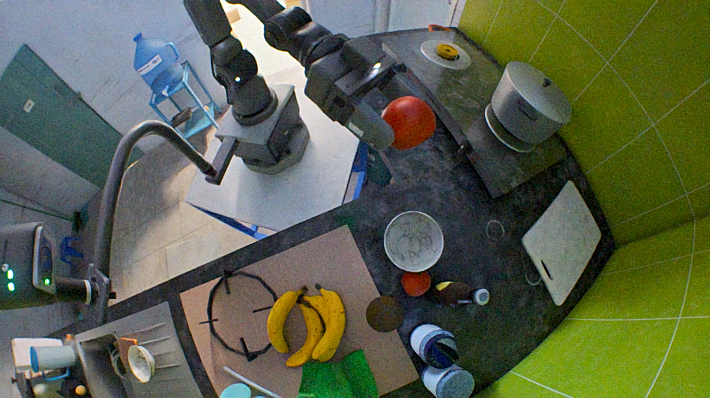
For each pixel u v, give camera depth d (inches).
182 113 47.95
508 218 21.86
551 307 18.35
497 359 16.94
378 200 22.42
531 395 11.02
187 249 51.71
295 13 7.71
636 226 16.00
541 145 21.52
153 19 28.17
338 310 16.76
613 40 10.39
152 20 28.20
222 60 13.71
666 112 7.63
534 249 20.23
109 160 51.05
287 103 22.42
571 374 9.78
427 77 24.27
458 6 31.41
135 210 55.33
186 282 19.24
